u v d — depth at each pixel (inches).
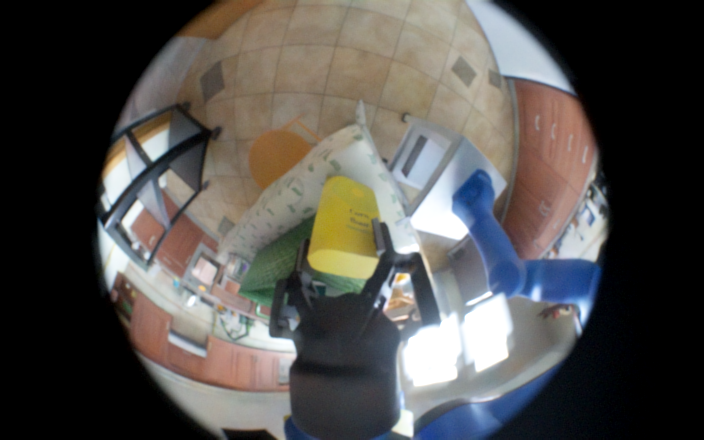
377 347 2.48
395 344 2.43
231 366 31.37
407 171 27.93
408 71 20.53
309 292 4.34
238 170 36.51
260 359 49.42
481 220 13.36
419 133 24.62
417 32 11.82
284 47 14.70
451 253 72.63
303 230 10.28
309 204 10.76
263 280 8.85
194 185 29.29
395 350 2.37
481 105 22.22
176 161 21.18
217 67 11.74
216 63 10.56
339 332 2.74
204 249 48.33
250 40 9.95
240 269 15.66
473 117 25.63
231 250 15.78
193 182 28.44
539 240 23.78
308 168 8.95
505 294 6.70
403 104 26.81
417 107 26.95
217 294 23.89
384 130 31.91
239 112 24.23
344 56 18.60
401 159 28.98
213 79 13.93
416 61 18.22
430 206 18.74
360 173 9.11
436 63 17.43
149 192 8.93
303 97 25.20
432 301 2.70
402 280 14.64
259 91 21.78
